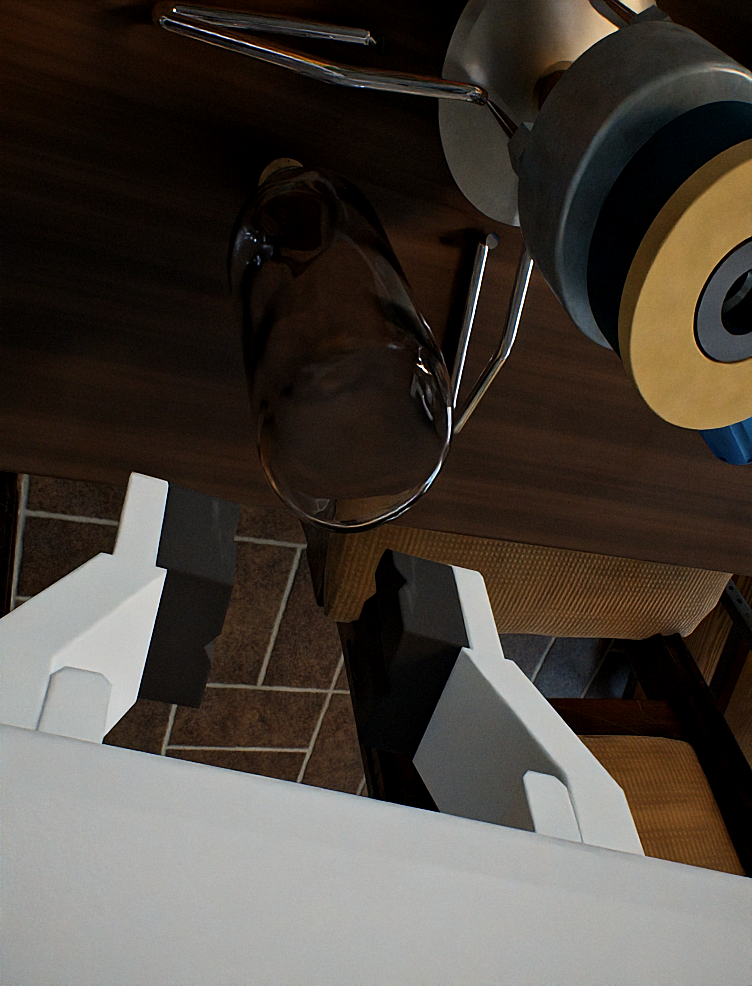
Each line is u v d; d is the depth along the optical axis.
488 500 0.320
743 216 0.140
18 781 0.065
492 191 0.227
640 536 0.351
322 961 0.064
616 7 0.186
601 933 0.075
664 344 0.150
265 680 1.475
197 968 0.060
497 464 0.312
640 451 0.326
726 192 0.137
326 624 1.440
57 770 0.067
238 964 0.061
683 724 0.824
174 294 0.248
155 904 0.062
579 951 0.073
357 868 0.070
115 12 0.207
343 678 1.522
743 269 0.146
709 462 0.338
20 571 1.231
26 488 1.163
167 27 0.199
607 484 0.331
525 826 0.094
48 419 0.259
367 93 0.231
